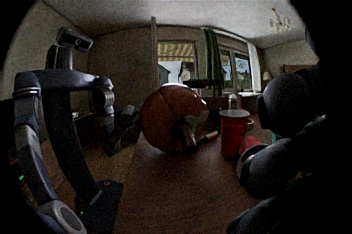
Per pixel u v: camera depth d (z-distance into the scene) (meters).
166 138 0.229
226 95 0.604
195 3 1.182
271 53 1.859
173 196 0.128
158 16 1.652
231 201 0.088
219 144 0.277
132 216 0.086
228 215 0.065
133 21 1.732
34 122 0.111
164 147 0.244
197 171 0.183
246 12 0.961
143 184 0.158
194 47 2.271
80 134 1.447
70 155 0.363
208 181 0.149
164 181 0.165
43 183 0.052
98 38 1.956
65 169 0.307
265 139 0.223
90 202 0.363
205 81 1.343
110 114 0.520
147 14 1.551
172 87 0.228
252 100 0.578
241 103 0.584
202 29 2.009
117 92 2.198
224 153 0.214
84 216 0.235
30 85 0.104
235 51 2.324
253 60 2.146
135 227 0.067
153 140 0.228
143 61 2.148
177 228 0.067
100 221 0.252
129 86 2.202
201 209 0.093
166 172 0.191
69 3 0.518
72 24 1.072
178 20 1.808
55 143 0.286
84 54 1.812
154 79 1.331
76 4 0.645
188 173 0.181
